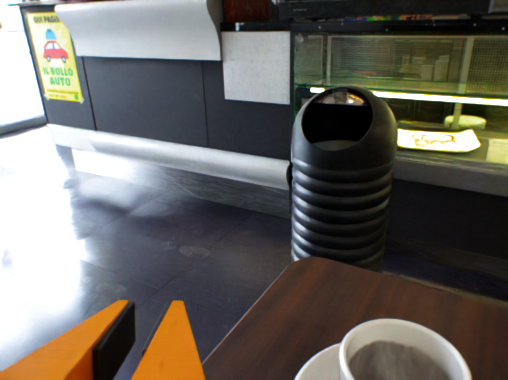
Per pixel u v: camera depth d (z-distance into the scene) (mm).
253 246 1826
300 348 288
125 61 2084
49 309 1475
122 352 125
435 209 1552
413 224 1619
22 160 3034
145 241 1895
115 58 2111
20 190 2505
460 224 1526
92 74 2240
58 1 2060
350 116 1383
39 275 1671
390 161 1182
